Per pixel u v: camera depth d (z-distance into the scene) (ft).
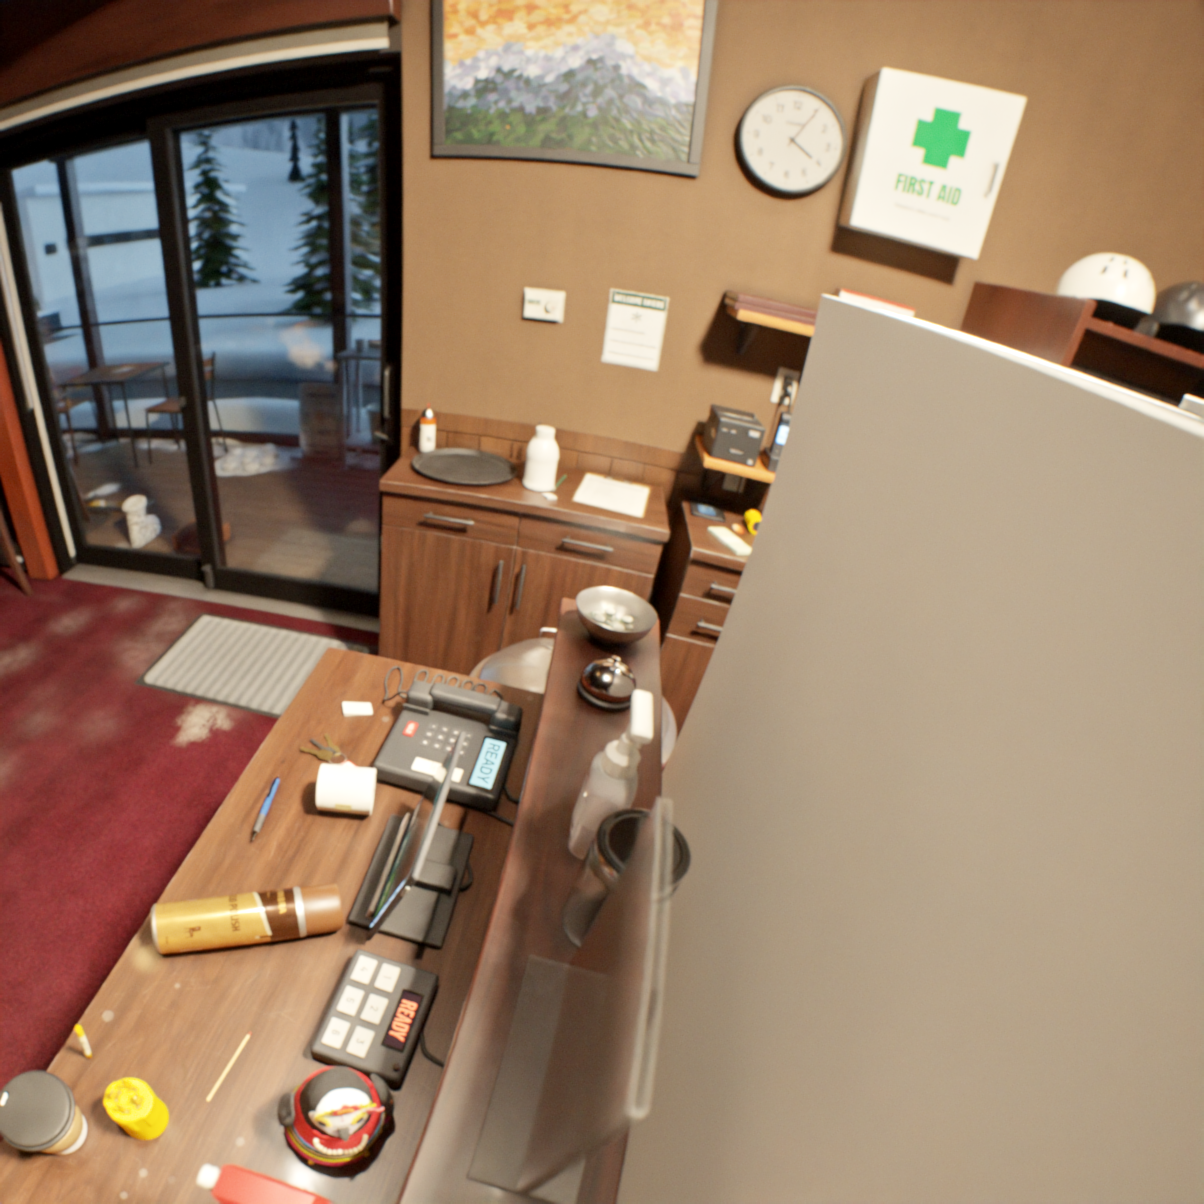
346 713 3.823
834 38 2.962
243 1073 2.337
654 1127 1.697
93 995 5.692
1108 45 1.990
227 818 3.303
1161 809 0.392
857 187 3.498
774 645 1.865
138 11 4.526
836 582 1.428
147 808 7.401
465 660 7.743
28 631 10.383
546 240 5.338
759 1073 1.200
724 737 2.243
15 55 5.118
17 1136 1.853
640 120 4.151
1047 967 0.507
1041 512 0.633
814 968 1.127
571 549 6.287
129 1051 2.408
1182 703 0.381
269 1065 2.359
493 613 7.168
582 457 6.755
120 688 9.079
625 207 4.801
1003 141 2.646
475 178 5.159
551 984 1.848
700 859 2.176
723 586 5.556
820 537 1.569
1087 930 0.460
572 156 4.613
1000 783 0.683
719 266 4.790
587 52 3.891
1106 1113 0.359
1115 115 2.237
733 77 3.558
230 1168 1.299
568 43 3.893
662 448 6.282
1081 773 0.521
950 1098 0.598
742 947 1.555
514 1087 1.625
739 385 5.463
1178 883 0.355
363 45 4.399
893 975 0.840
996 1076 0.531
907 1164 0.625
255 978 2.644
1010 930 0.592
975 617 0.801
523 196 5.116
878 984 0.876
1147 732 0.424
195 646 9.705
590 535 6.101
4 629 10.494
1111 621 0.493
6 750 8.237
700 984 1.783
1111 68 2.067
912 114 2.880
